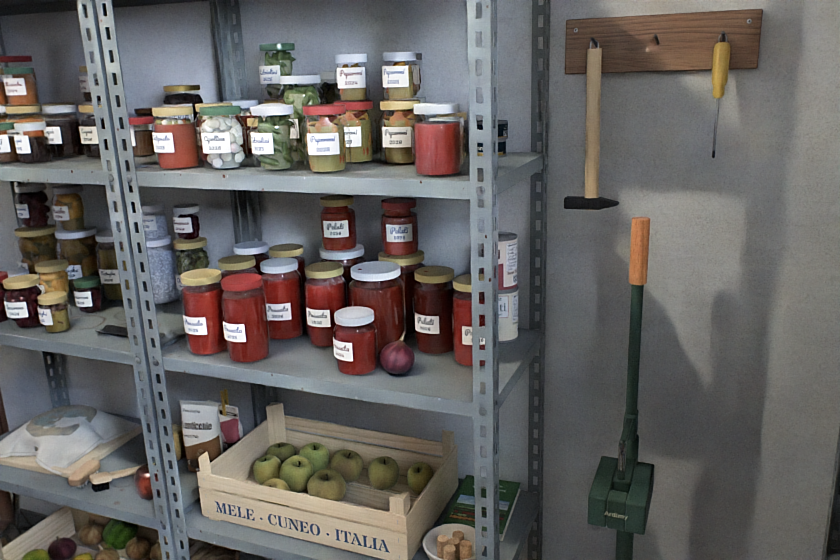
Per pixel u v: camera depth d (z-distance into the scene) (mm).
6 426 2225
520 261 1576
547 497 1708
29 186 1922
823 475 1457
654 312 1496
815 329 1389
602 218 1485
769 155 1339
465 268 1630
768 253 1384
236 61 1690
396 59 1305
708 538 1584
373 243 1701
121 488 1774
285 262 1556
